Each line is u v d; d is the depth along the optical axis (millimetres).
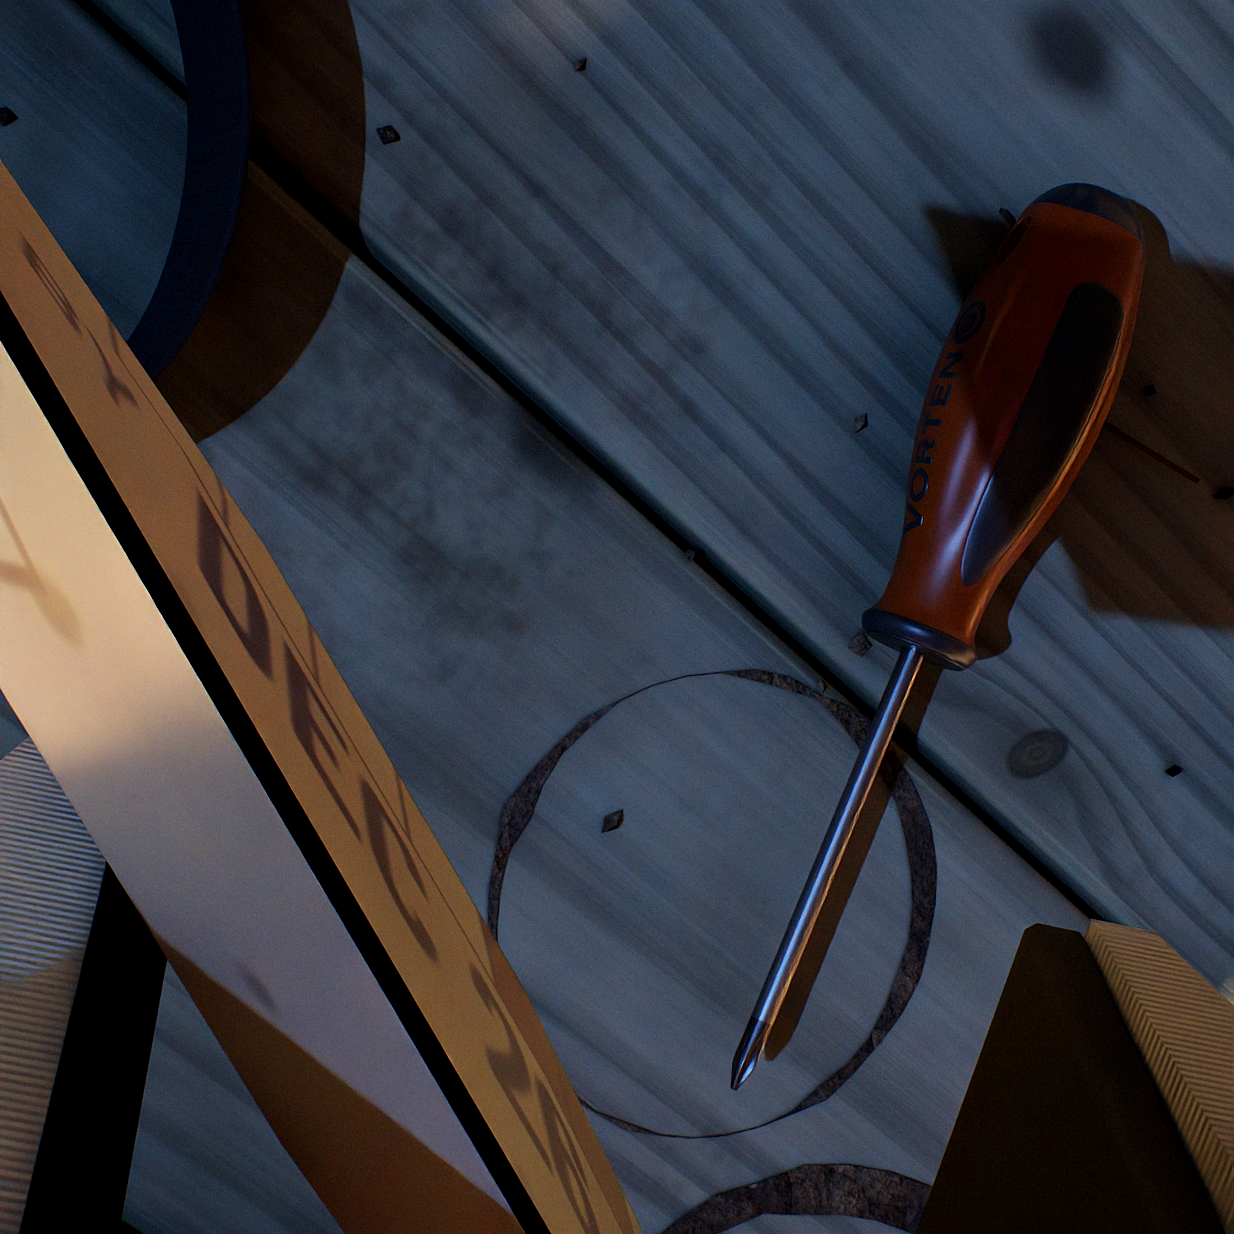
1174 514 442
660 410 406
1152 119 434
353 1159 58
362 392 388
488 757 400
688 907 414
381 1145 55
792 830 420
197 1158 388
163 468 51
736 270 409
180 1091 386
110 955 67
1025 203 427
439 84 389
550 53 395
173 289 366
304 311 384
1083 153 430
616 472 408
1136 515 439
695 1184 418
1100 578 438
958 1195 84
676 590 409
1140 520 440
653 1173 415
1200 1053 76
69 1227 57
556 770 404
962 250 423
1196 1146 73
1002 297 405
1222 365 443
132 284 374
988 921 435
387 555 391
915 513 407
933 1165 434
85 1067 62
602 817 407
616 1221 61
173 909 58
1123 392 436
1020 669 433
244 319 380
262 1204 392
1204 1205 70
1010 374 401
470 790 399
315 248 384
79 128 370
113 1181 59
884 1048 429
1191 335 440
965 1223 83
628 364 403
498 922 402
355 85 384
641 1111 414
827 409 416
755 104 408
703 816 414
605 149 399
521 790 402
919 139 419
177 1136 386
